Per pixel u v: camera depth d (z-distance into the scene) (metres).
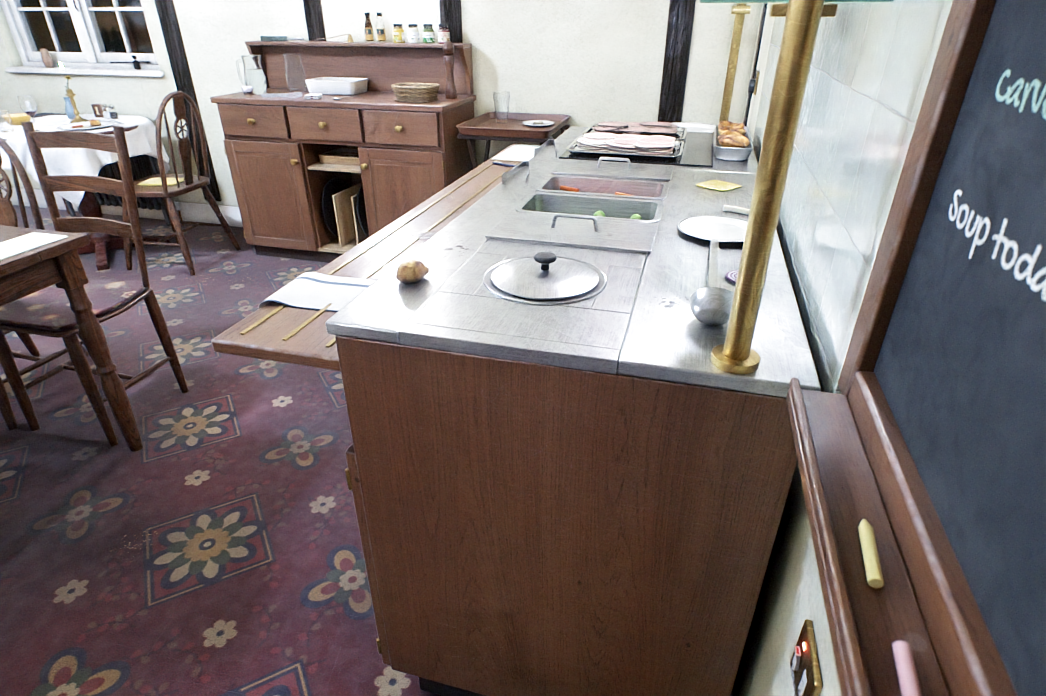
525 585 1.037
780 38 1.789
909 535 0.419
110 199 4.256
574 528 0.943
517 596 1.056
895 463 0.466
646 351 0.802
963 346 0.413
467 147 3.328
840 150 0.857
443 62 3.256
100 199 4.249
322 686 1.330
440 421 0.912
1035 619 0.301
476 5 3.122
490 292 0.971
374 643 1.421
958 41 0.452
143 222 4.267
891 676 0.347
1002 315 0.369
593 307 0.922
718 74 2.977
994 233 0.392
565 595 1.022
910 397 0.489
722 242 1.183
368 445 0.978
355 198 3.385
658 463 0.841
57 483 1.903
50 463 1.988
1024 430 0.331
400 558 1.094
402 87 2.987
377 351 0.881
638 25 2.969
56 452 2.037
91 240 3.665
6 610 1.499
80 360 1.911
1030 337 0.337
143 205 4.169
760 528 0.847
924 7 0.593
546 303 0.927
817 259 0.909
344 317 0.891
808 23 0.576
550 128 3.079
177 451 2.042
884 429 0.503
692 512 0.866
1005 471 0.344
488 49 3.207
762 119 1.989
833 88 0.960
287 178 3.325
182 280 3.344
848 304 0.714
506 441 0.896
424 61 3.280
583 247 1.150
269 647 1.412
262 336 1.000
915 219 0.514
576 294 0.950
